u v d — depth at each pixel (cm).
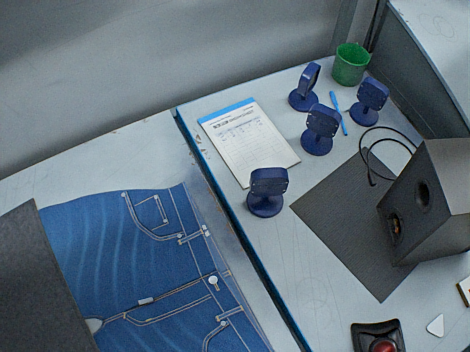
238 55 97.0
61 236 74.7
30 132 82.0
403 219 70.1
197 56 90.5
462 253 76.8
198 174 84.3
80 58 73.7
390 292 72.0
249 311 69.9
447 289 72.6
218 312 69.1
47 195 79.8
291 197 82.0
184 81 95.6
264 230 78.0
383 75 108.6
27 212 76.7
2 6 54.0
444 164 57.7
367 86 85.6
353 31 109.9
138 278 71.7
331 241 77.1
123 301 69.2
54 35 65.6
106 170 83.7
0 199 78.4
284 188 74.6
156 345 65.5
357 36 112.9
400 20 91.4
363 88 86.9
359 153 88.2
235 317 68.7
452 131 91.5
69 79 76.5
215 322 68.2
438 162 57.8
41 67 69.9
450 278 73.8
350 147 89.2
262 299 71.5
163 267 73.2
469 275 73.6
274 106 94.1
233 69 100.6
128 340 65.5
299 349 66.9
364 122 91.9
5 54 62.3
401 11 91.1
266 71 107.7
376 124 93.2
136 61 82.5
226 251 76.0
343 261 75.1
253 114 91.7
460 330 68.0
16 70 66.8
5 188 79.9
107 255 73.5
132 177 83.2
